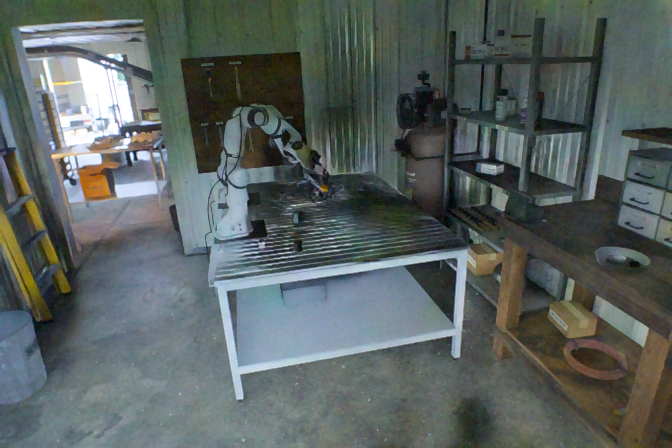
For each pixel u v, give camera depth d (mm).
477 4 3264
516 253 2204
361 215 2714
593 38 2261
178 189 3831
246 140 3805
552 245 1826
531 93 2183
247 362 2191
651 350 1449
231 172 2262
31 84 3397
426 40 3895
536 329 2343
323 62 3746
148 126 7910
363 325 2452
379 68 3888
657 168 1733
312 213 2796
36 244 3353
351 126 3994
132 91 10107
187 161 3786
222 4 3430
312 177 2806
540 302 2754
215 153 3783
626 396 1839
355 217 2687
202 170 3808
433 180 3628
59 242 3750
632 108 2088
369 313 2566
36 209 3137
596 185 2328
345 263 2085
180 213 3908
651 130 1838
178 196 3852
